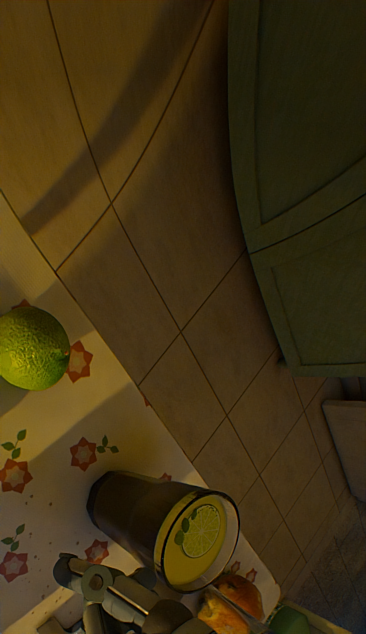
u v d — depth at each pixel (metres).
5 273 0.262
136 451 0.377
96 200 0.996
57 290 0.286
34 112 0.890
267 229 1.155
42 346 0.237
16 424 0.300
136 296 1.144
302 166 1.042
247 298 1.401
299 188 1.066
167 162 1.079
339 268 1.134
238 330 1.426
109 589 0.154
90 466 0.351
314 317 1.287
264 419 1.683
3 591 0.341
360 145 0.987
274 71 1.004
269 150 1.059
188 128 1.091
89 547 0.381
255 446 1.706
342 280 1.152
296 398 1.773
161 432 0.387
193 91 1.078
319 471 2.114
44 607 0.373
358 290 1.151
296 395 1.766
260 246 1.201
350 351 1.311
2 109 0.861
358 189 1.013
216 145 1.151
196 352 1.343
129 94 0.991
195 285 1.252
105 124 0.971
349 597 3.050
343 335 1.278
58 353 0.244
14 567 0.339
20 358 0.238
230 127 1.074
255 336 1.488
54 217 0.950
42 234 0.945
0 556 0.328
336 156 1.009
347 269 1.126
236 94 1.043
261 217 1.150
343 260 1.116
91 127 0.955
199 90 1.086
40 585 0.362
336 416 1.898
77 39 0.919
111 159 0.994
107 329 1.124
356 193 1.018
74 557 0.177
